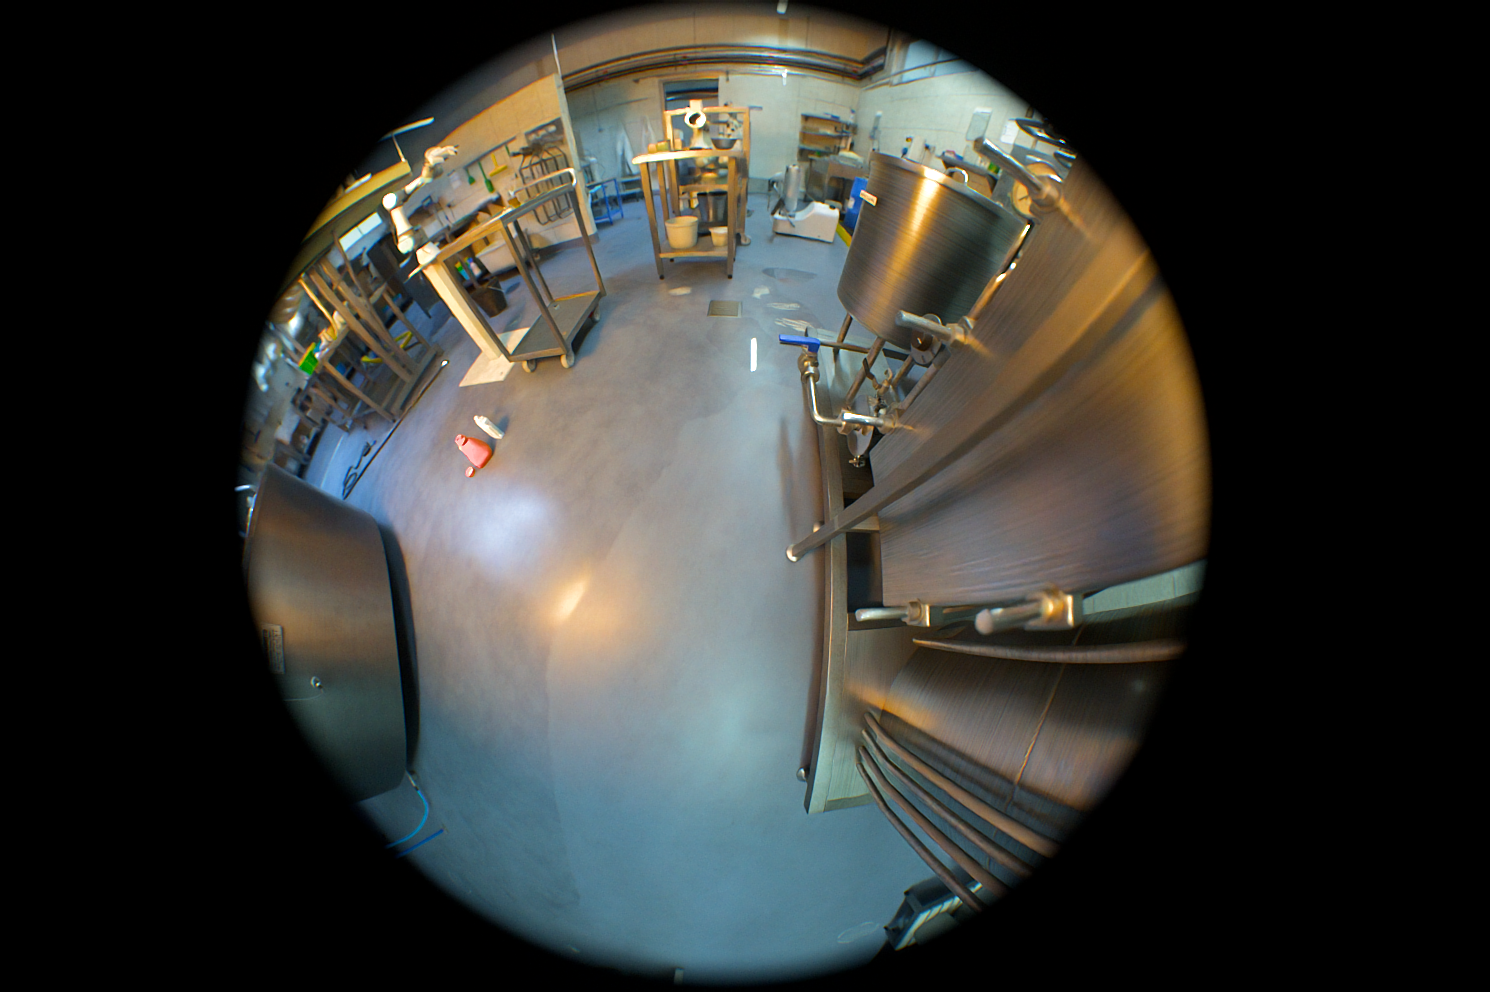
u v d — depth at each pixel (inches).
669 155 28.98
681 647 29.49
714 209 63.43
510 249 21.42
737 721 25.92
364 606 17.02
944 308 17.26
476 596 30.37
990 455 8.56
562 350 41.03
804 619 30.68
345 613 12.84
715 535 34.77
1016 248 5.58
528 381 46.58
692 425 41.13
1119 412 2.34
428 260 20.83
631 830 18.32
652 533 34.83
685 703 26.79
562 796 19.61
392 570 30.17
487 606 29.97
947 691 14.85
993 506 8.31
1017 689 8.91
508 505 36.14
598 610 30.90
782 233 78.96
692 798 21.32
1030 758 4.53
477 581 31.28
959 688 13.91
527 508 35.99
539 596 31.16
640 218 93.44
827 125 66.45
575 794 20.10
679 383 44.55
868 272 19.52
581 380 45.67
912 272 16.07
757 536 34.71
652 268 64.12
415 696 21.44
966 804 5.12
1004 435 7.68
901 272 16.79
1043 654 7.05
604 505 36.26
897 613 12.69
